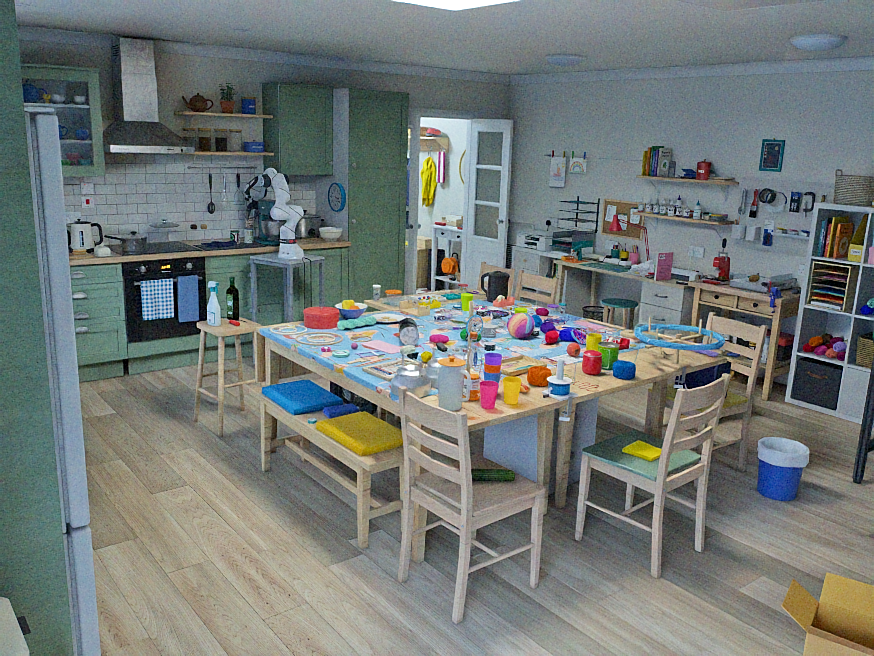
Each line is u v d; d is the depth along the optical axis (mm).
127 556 3364
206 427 4835
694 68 6385
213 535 3561
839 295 5339
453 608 2989
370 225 6748
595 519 3839
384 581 3245
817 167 5725
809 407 5571
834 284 5432
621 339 4143
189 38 5705
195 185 6299
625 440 3666
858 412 5303
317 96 6457
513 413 3110
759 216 6101
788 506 4050
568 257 7135
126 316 5627
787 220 5927
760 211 6090
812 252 5428
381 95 6535
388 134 6667
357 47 5912
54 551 2109
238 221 6591
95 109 5432
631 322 6858
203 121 6236
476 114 7922
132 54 5586
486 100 7986
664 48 5283
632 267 6721
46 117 1903
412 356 3284
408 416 3070
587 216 7521
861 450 4321
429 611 3052
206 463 4316
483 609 3078
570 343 3938
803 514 3968
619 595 3205
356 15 4273
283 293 6362
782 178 5944
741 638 2954
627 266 6750
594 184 7404
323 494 3999
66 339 2039
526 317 4212
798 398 5636
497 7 3839
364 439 3481
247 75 6381
